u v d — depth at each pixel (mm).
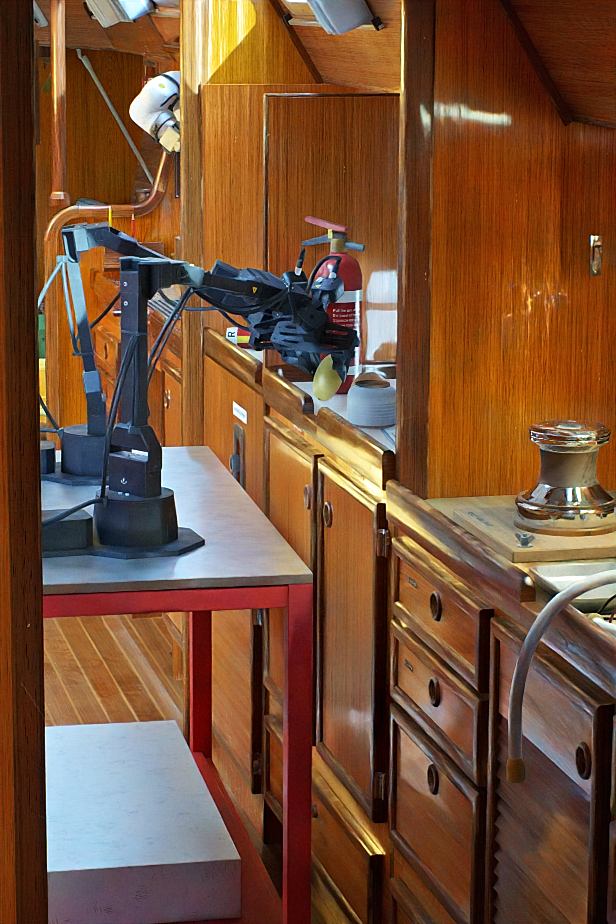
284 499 4250
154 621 6196
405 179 3474
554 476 3282
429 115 3463
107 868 3758
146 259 3688
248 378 4563
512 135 3507
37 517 1406
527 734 2990
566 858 2868
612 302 3594
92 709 5434
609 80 3263
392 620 3566
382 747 3698
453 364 3552
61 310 6490
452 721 3303
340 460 3902
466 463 3587
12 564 1406
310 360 4095
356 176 4370
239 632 4677
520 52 3486
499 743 3099
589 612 2919
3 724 1424
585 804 2794
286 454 4220
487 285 3542
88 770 4224
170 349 5355
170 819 3976
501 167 3512
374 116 4357
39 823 1441
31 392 1390
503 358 3569
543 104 3509
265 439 4350
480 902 3217
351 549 3804
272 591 3575
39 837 1443
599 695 2755
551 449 3273
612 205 3565
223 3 4873
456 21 3454
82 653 5892
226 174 4928
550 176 3533
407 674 3515
